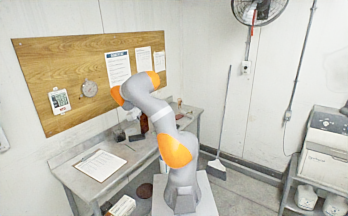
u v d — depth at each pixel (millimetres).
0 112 981
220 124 2331
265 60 1797
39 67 1074
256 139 2130
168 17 1958
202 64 2186
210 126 2427
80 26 1231
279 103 1860
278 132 1964
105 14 1361
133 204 1604
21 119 1064
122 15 1483
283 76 1758
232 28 1865
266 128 2021
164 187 1226
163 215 1047
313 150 1513
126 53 1576
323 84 1608
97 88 1382
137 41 1652
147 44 1764
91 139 1457
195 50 2175
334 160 1457
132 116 1378
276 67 1765
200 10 1982
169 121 972
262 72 1849
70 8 1159
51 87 1148
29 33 1014
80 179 1169
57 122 1221
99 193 1073
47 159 1228
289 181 1690
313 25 1512
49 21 1080
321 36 1508
